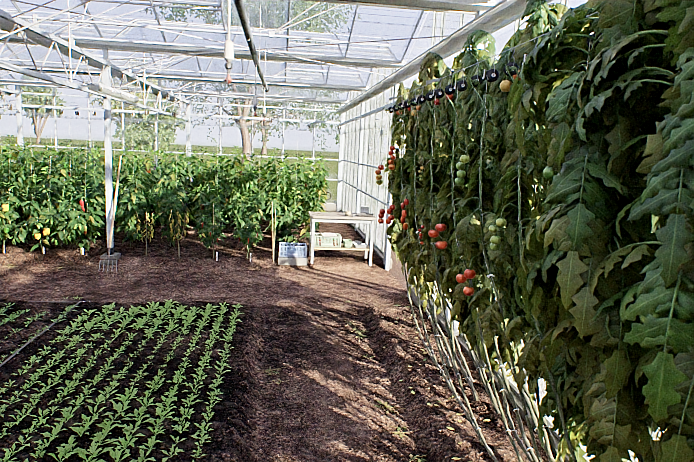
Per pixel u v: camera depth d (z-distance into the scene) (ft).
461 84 11.619
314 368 13.897
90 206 26.372
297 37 17.486
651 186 4.497
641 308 4.455
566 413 8.052
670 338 4.187
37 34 16.904
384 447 10.342
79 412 10.518
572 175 5.828
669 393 4.188
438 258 13.922
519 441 9.583
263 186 35.365
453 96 13.337
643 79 5.622
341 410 11.727
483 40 11.941
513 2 10.868
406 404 12.091
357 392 12.647
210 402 11.060
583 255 5.603
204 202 27.090
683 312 4.169
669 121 4.578
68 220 23.708
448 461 9.656
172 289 20.674
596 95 5.710
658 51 5.808
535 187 9.320
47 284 20.548
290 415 11.403
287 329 16.788
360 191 34.964
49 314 16.119
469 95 12.335
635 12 5.661
